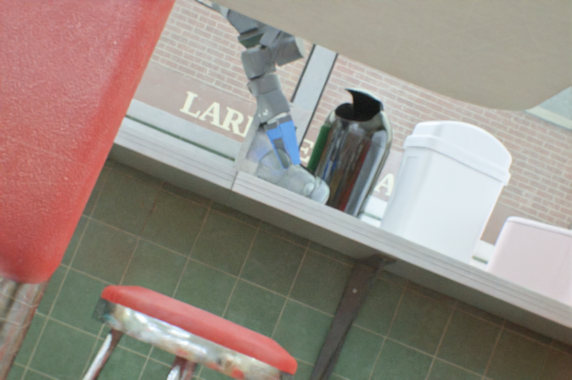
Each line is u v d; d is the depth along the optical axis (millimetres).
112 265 3084
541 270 2823
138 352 3072
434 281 2924
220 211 3110
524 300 2754
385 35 399
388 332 3114
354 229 2742
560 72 366
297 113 2980
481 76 402
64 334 3064
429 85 438
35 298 718
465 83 417
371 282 2859
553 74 370
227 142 3132
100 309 2457
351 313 3102
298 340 3098
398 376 3107
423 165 2877
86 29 726
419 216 2872
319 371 3086
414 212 2868
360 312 3113
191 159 2732
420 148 2905
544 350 3135
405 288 3124
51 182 708
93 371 2509
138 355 3071
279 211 2772
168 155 2729
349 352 3104
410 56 411
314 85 3187
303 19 419
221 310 3092
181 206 3105
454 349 3121
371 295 3118
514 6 327
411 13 367
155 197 3103
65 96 718
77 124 715
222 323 2396
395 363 3109
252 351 2383
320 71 3191
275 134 2879
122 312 2402
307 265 3113
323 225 2740
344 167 2949
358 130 2958
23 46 723
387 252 2744
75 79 720
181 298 3088
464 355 3121
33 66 721
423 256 2748
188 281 3092
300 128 2977
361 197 2967
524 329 3135
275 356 2418
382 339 3111
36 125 714
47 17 727
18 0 728
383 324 3114
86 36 726
